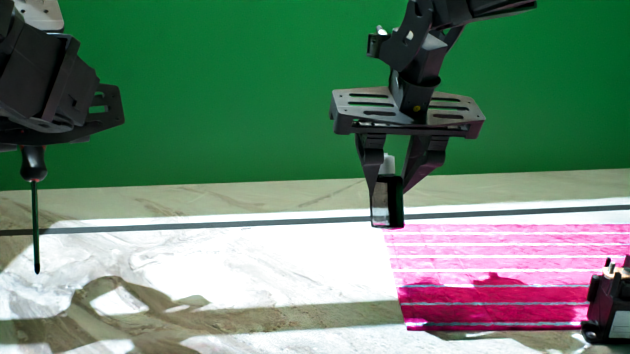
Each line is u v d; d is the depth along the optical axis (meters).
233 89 1.001
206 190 0.999
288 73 1.003
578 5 1.019
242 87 1.001
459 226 0.787
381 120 0.487
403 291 0.591
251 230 0.793
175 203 0.924
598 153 1.107
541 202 0.905
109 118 0.550
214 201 0.933
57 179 1.014
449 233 0.760
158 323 0.538
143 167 1.024
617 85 1.070
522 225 0.787
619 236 0.738
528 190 0.975
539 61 1.042
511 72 1.042
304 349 0.492
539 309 0.547
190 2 0.952
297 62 0.999
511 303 0.561
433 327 0.519
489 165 1.090
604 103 1.078
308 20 0.980
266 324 0.535
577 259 0.666
